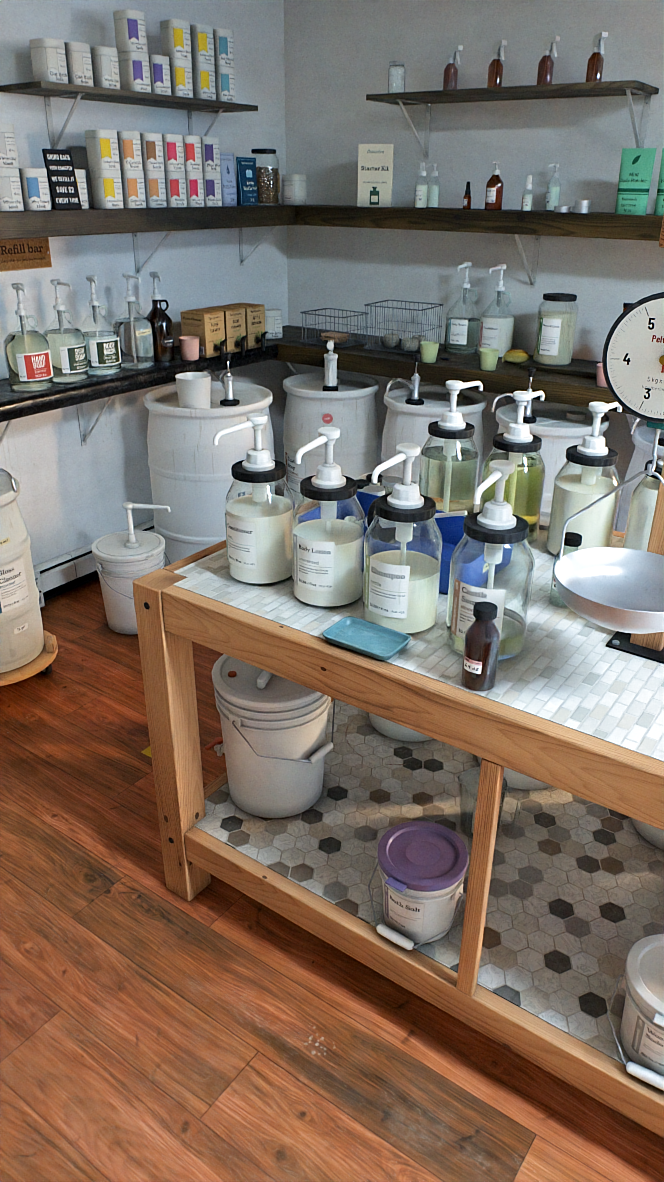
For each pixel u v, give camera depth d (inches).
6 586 114.22
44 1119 66.37
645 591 56.44
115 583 134.67
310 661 63.45
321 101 161.48
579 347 149.43
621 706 55.83
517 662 60.93
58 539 149.11
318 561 66.34
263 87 160.34
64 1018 74.68
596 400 130.17
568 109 136.35
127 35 123.52
